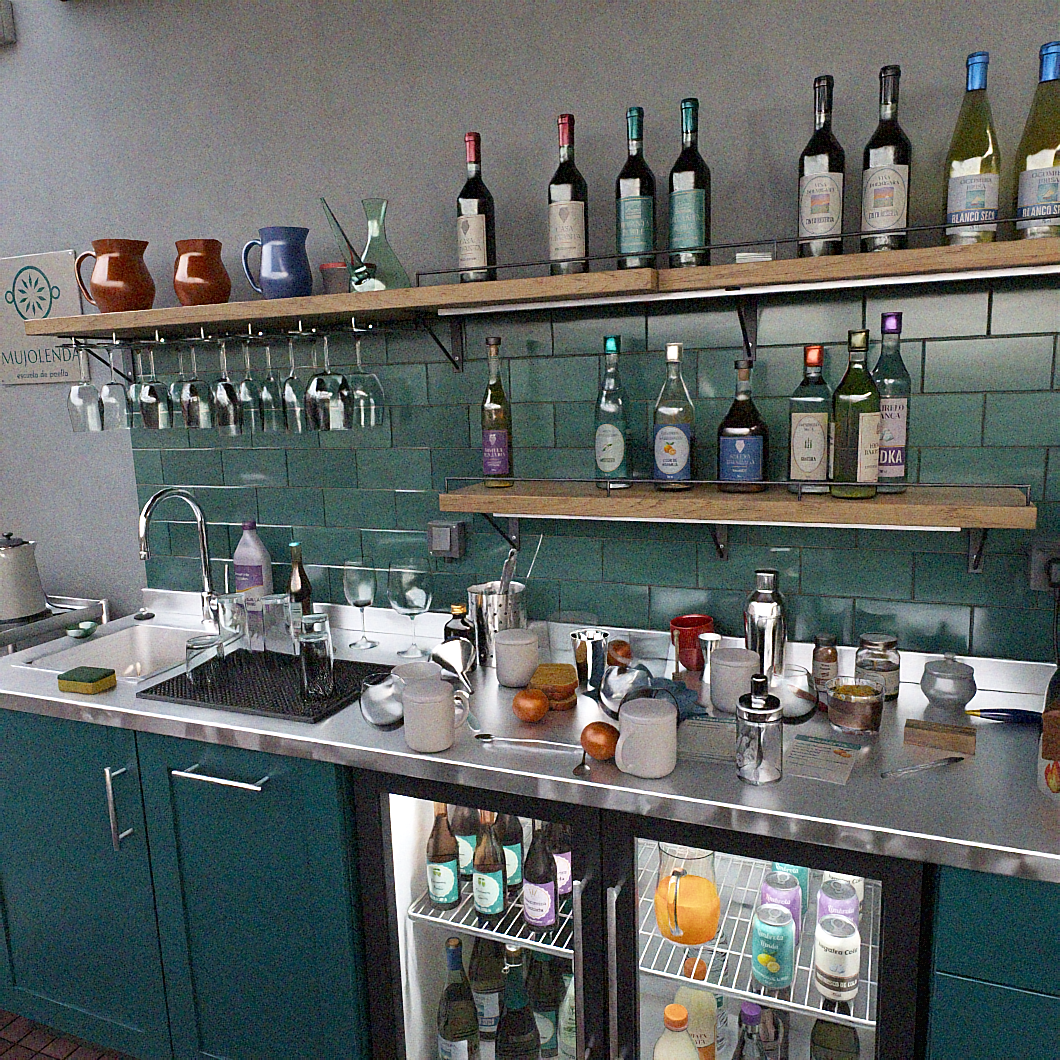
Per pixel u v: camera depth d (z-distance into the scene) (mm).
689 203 1525
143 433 2280
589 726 1345
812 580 1679
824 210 1439
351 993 1564
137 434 2289
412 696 1380
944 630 1602
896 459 1478
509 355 1843
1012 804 1171
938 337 1524
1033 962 1099
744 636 1755
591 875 1355
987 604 1567
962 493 1473
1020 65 1420
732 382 1673
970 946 1126
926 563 1594
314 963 1598
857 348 1414
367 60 1865
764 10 1552
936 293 1513
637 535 1801
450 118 1815
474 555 1958
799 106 1557
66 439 2409
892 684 1536
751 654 1517
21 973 1956
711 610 1767
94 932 1830
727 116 1606
